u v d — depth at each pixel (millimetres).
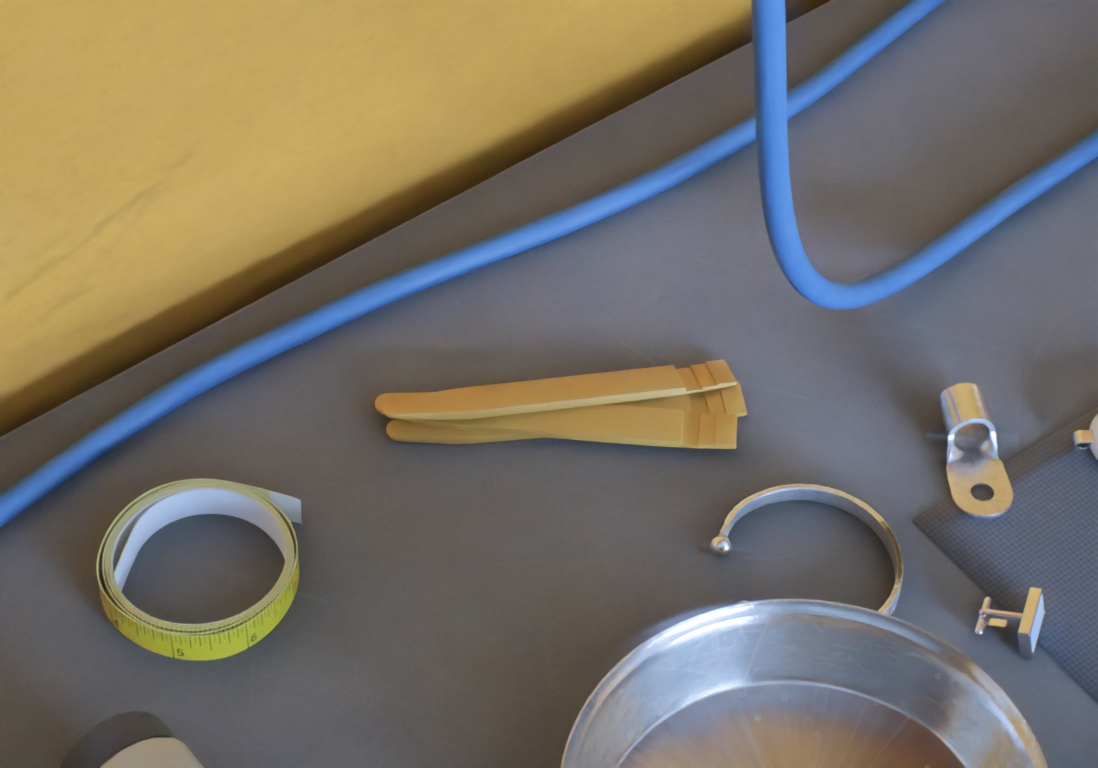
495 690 827
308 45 893
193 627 823
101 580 848
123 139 861
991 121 1015
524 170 988
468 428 895
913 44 1045
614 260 957
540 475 887
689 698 811
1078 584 861
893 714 811
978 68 1036
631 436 893
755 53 721
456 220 969
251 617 828
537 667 834
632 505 880
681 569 862
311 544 864
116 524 853
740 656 809
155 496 859
